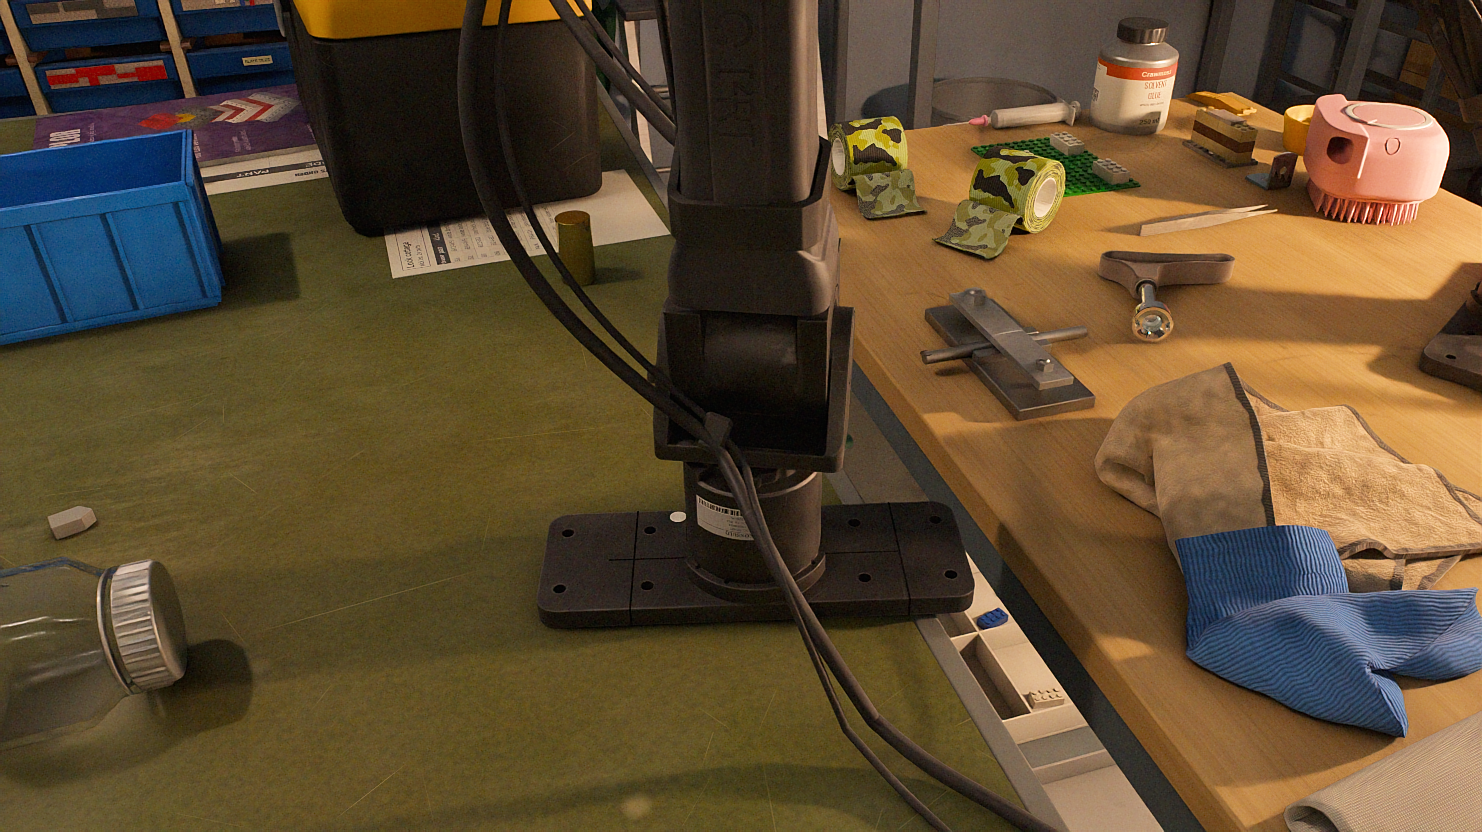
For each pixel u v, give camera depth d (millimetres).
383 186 842
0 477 605
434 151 845
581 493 584
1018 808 409
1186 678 470
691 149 399
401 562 540
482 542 552
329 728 454
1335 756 434
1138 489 563
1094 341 710
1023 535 550
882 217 879
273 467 608
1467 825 392
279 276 808
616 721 455
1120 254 781
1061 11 2881
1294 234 841
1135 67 996
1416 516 541
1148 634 492
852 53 2779
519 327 737
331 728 454
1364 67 2555
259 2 1976
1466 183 2992
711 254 424
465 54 394
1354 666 435
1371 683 431
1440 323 722
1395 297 753
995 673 1141
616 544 532
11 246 697
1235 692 463
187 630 503
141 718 460
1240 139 943
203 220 757
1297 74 3197
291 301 774
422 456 615
